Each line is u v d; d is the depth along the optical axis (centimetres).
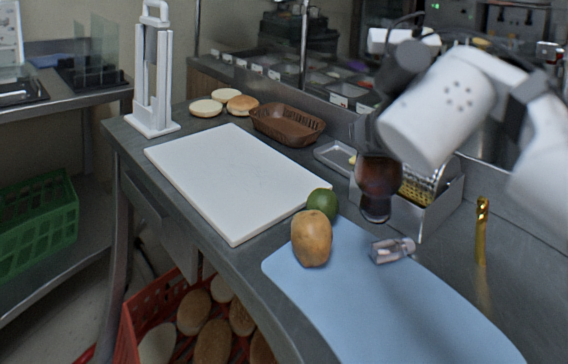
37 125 176.1
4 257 129.9
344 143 101.1
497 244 65.3
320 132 100.1
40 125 177.0
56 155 183.5
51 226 136.5
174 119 110.7
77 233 142.8
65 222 139.4
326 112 105.9
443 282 56.2
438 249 62.5
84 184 177.8
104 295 147.3
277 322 48.7
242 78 136.2
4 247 143.7
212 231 64.0
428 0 303.4
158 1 100.3
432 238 65.0
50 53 174.1
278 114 115.2
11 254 130.9
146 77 110.1
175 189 75.8
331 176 84.3
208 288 126.9
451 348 48.9
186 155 87.3
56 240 143.4
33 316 145.5
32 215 156.5
